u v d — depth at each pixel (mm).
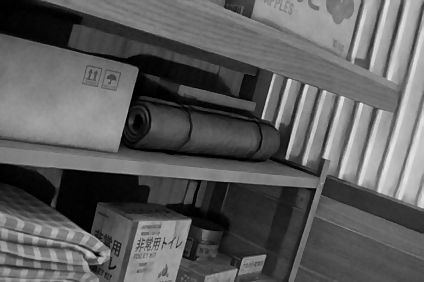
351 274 1859
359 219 1864
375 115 1966
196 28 1116
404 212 1765
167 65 1924
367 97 1661
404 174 1867
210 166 1488
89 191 1827
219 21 1155
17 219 1197
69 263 1288
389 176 1913
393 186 1900
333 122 2054
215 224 2014
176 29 1080
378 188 1921
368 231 1840
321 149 2088
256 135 1707
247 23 1219
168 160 1401
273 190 2085
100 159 1210
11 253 1196
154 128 1382
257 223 2112
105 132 1256
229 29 1181
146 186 1998
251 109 1857
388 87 1743
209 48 1155
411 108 1884
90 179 1818
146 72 1868
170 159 1425
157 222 1500
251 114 1864
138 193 1980
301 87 2165
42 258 1237
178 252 1597
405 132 1891
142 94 1664
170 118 1427
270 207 2084
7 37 1043
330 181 1942
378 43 1979
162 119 1402
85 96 1198
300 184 1779
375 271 1807
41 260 1253
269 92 2249
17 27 1504
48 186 1710
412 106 1883
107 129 1258
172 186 2089
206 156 1654
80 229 1351
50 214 1384
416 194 1845
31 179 1661
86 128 1219
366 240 1839
